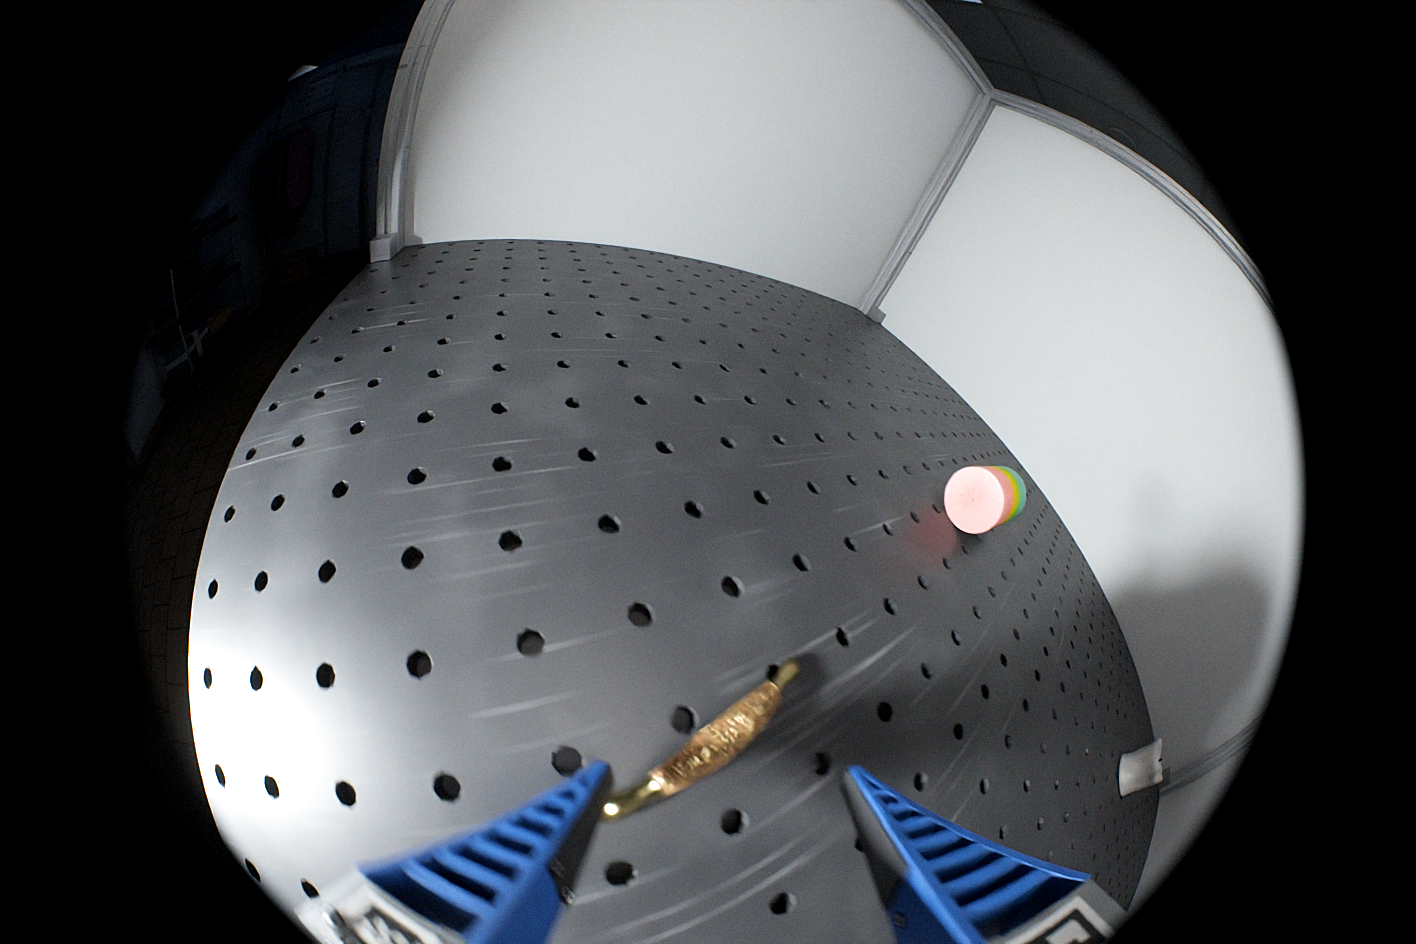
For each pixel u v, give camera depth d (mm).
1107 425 412
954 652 200
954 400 651
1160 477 308
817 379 392
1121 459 393
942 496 331
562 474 186
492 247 387
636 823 95
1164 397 272
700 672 145
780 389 339
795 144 447
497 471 172
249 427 101
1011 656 217
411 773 73
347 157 820
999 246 515
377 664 92
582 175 393
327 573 104
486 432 184
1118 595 402
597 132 337
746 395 307
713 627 161
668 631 153
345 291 223
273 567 82
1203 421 188
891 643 188
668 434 237
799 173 506
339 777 54
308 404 137
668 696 134
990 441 584
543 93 244
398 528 130
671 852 90
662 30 199
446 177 285
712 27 207
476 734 96
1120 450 392
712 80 305
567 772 108
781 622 175
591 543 167
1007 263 515
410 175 245
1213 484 178
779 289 660
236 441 532
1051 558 378
